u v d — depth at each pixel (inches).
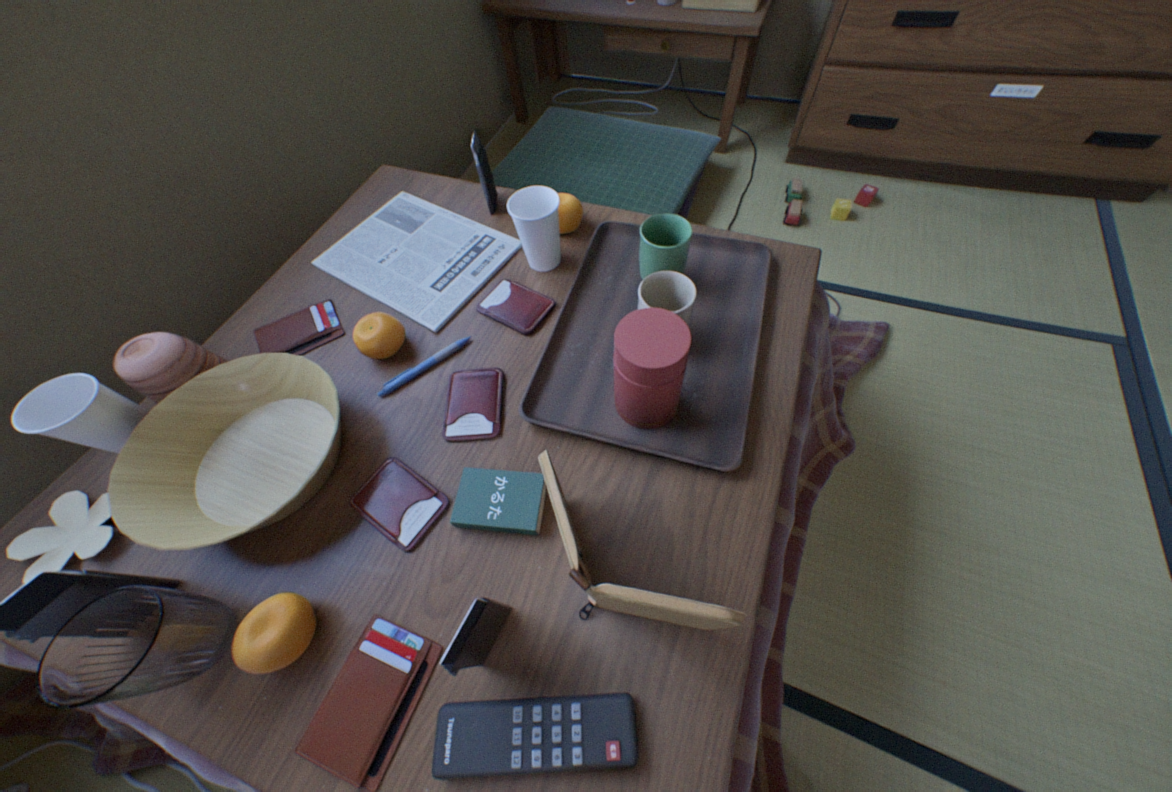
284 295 25.57
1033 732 25.52
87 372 28.39
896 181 50.34
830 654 27.80
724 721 14.18
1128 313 39.16
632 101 62.93
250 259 35.23
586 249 25.80
